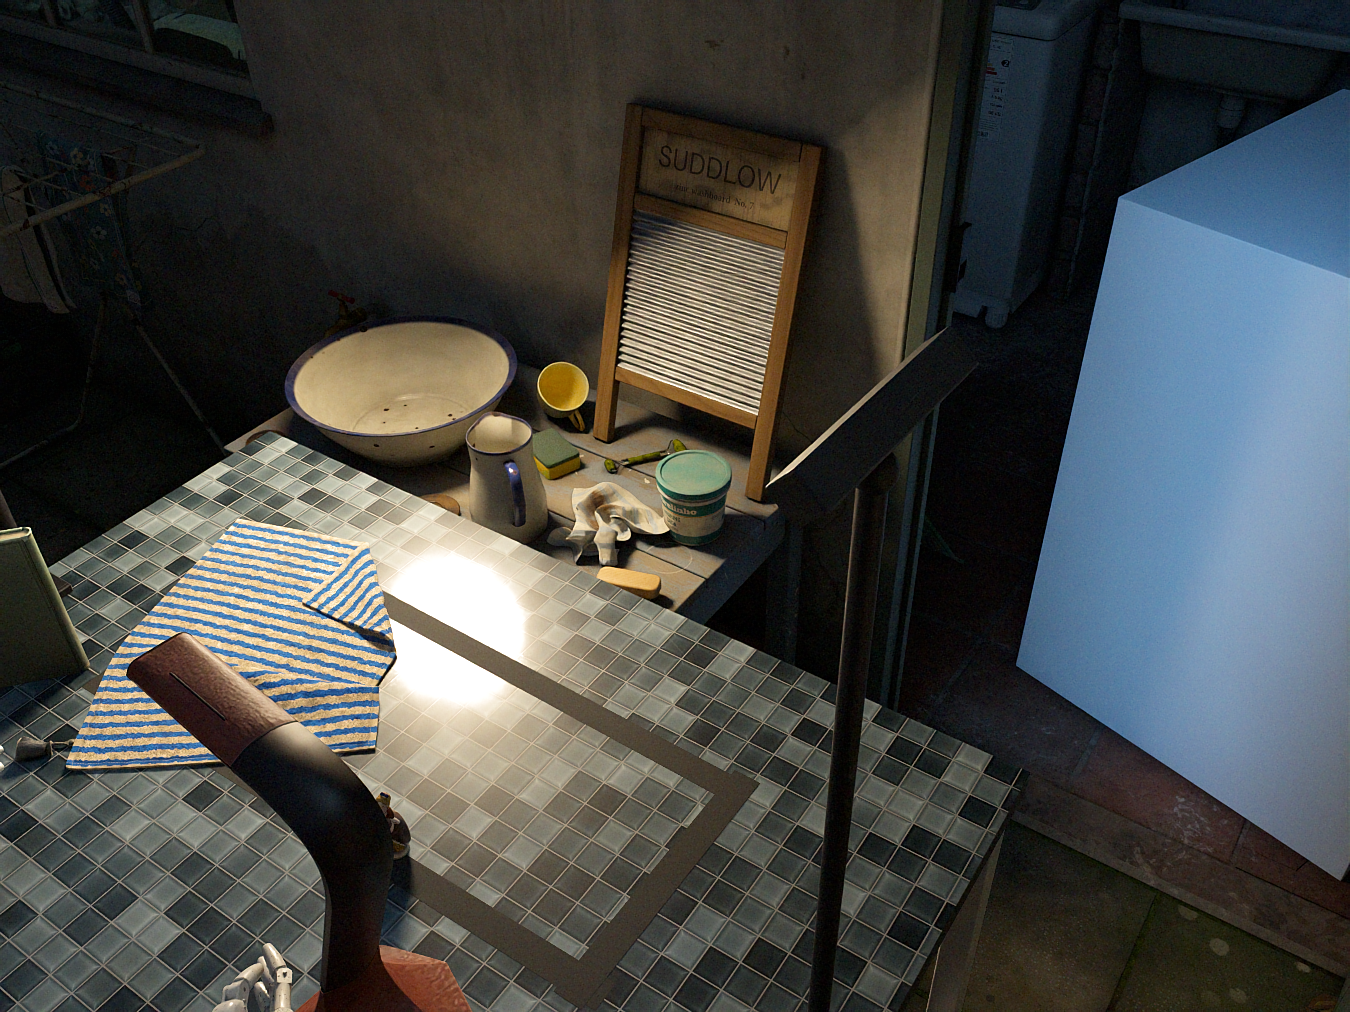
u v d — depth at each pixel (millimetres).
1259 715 2087
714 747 1348
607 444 2098
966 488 3000
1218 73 3171
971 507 2940
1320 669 1955
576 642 1482
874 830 1256
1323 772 2033
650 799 1293
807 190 1740
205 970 1145
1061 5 3079
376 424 2152
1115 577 2210
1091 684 2371
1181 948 2006
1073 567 2280
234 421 3154
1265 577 1964
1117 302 1966
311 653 1470
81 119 2816
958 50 1545
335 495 1726
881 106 1647
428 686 1429
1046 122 3246
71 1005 1120
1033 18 3069
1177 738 2255
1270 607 1980
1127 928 2037
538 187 2093
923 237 1715
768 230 1796
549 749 1350
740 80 1752
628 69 1855
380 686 1430
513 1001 1114
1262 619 2002
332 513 1693
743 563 1964
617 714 1388
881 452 619
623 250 1950
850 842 1245
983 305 3608
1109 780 2281
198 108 2476
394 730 1376
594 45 1868
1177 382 1941
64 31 2714
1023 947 2012
